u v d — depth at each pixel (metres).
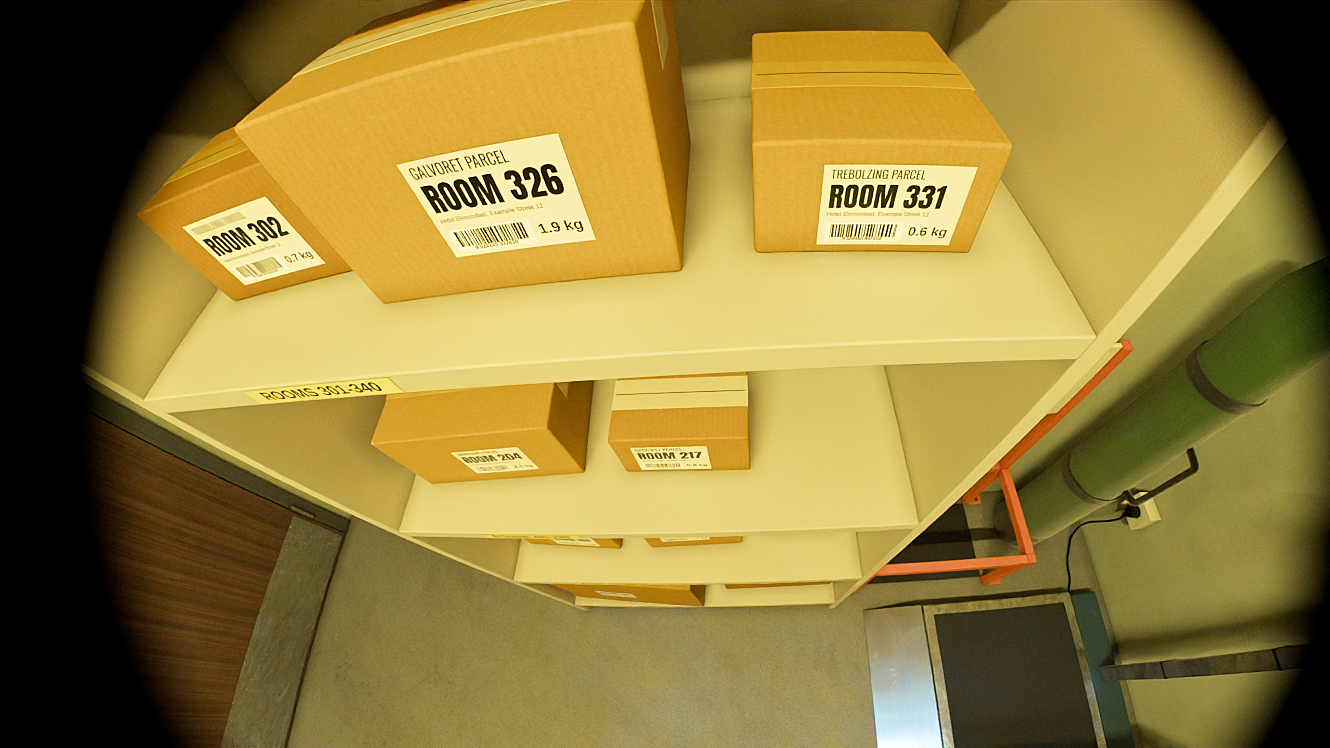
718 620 1.360
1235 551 0.819
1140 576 1.112
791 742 1.170
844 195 0.260
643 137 0.220
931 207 0.261
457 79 0.188
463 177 0.233
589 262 0.292
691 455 0.594
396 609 1.445
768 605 1.253
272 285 0.346
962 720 1.106
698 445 0.569
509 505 0.639
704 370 0.281
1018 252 0.288
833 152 0.237
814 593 1.246
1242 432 0.807
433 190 0.239
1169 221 0.185
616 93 0.200
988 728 1.086
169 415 0.328
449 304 0.310
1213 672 0.757
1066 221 0.264
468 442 0.556
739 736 1.190
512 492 0.649
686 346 0.268
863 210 0.268
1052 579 1.312
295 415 0.470
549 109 0.205
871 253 0.296
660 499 0.624
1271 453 0.738
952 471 0.471
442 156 0.221
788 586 1.263
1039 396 0.312
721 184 0.353
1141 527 1.104
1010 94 0.303
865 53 0.297
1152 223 0.196
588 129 0.215
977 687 1.143
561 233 0.271
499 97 0.198
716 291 0.289
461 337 0.291
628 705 1.254
